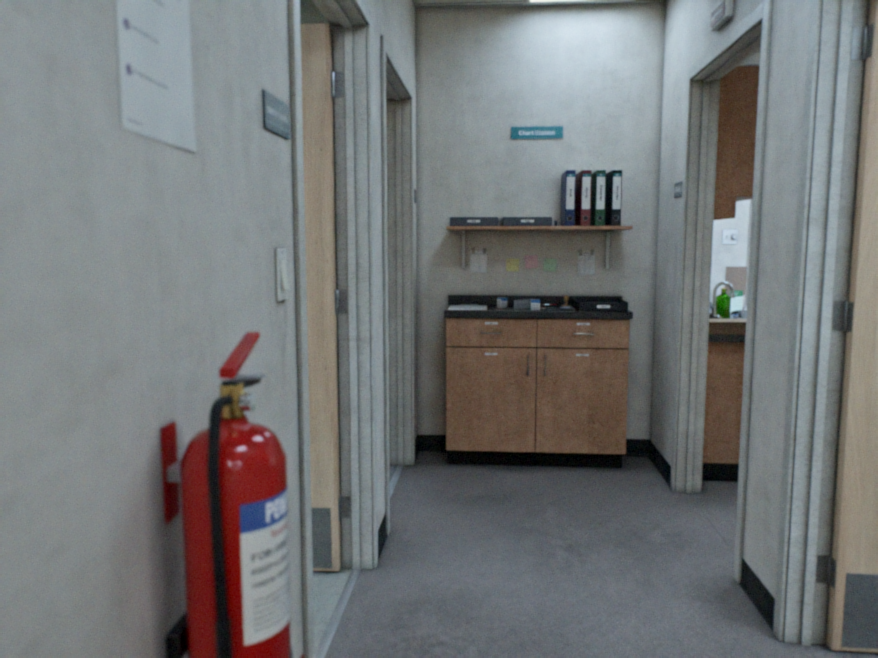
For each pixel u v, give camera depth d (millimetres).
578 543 3008
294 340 1664
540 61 4028
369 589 2609
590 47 3998
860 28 2036
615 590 2603
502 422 3949
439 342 4264
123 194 897
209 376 1171
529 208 4130
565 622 2384
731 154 3544
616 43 3985
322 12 2406
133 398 926
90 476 830
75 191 795
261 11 1414
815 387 2166
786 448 2225
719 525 3202
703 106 3381
